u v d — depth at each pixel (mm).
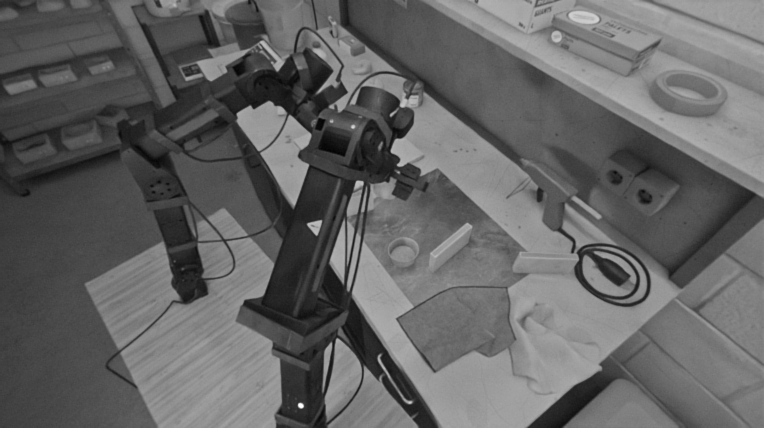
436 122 1368
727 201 811
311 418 622
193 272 862
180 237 796
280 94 679
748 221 771
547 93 1066
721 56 697
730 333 964
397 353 842
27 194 2325
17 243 2111
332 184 467
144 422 1562
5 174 2201
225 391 812
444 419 760
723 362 1013
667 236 952
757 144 588
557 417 1589
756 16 686
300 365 535
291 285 459
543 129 1129
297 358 531
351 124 469
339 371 840
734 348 973
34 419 1569
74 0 1974
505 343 835
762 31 688
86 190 2365
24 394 1628
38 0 1958
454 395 788
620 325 890
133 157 624
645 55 699
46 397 1620
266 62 663
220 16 2388
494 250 1017
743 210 770
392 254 997
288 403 609
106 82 2189
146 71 2622
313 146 473
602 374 1431
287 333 446
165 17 2242
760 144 588
